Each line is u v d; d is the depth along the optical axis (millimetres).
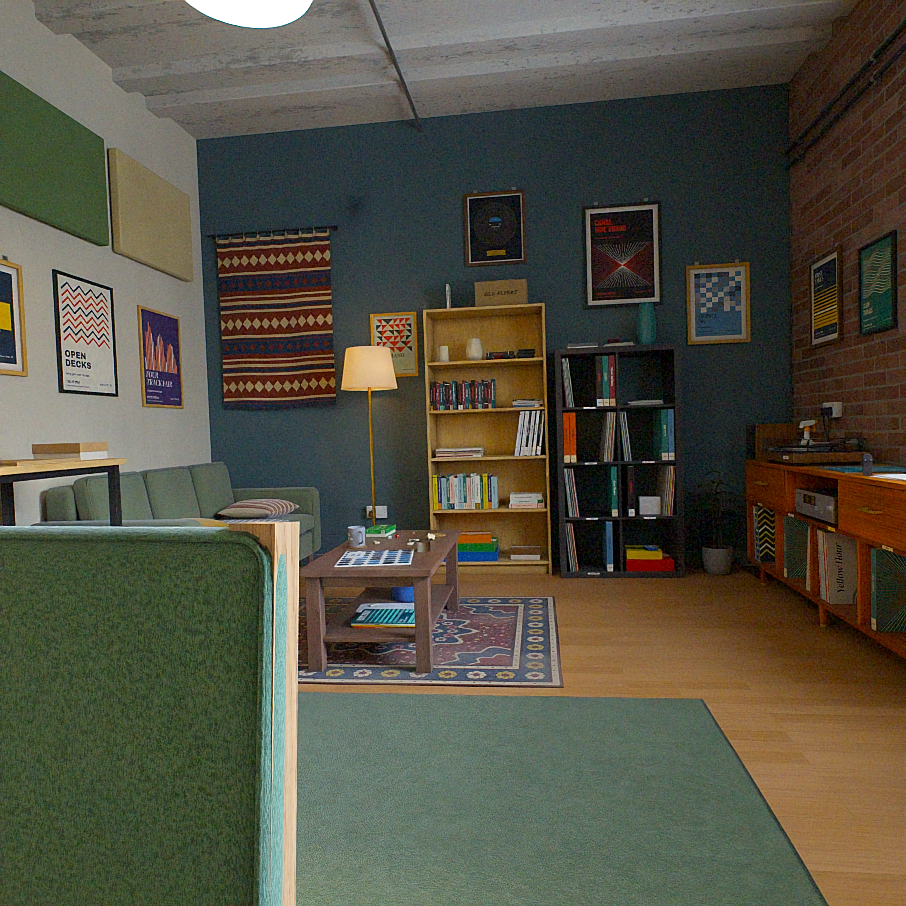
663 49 3720
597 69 3857
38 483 3159
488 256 4502
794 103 4137
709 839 1495
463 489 4339
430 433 4321
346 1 3283
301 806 1681
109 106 3775
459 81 3939
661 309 4381
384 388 4563
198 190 4763
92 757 421
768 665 2554
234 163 4719
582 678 2485
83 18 3239
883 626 2471
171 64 3755
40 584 440
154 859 406
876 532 2394
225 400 4774
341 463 4711
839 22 3519
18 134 3007
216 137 4723
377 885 1379
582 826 1558
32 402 3135
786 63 3989
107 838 415
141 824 409
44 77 3273
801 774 1764
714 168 4301
